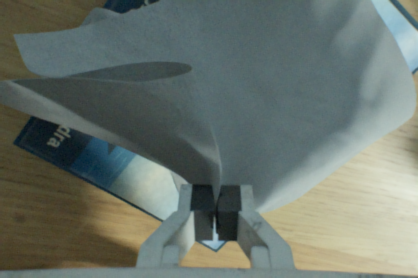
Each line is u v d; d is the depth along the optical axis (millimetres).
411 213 334
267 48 190
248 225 137
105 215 313
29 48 191
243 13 194
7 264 331
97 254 334
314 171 171
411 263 366
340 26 179
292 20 184
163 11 195
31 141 233
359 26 180
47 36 196
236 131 189
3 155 278
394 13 210
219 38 199
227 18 196
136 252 337
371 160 303
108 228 321
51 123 228
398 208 331
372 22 182
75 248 329
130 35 198
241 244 148
